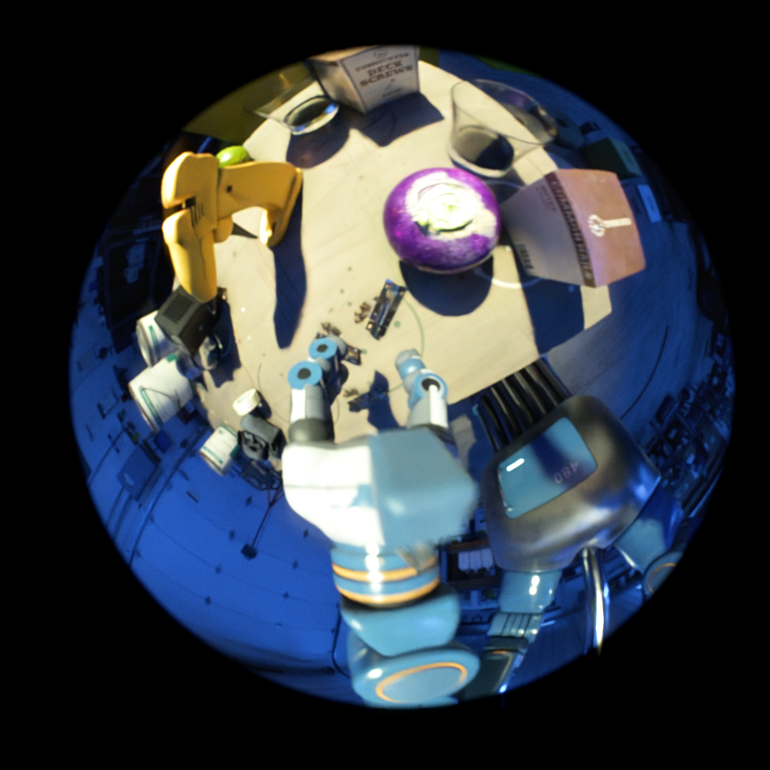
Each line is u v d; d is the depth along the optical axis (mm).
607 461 151
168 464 936
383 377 254
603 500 124
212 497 1277
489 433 501
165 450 941
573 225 60
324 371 119
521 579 168
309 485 75
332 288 197
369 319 214
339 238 166
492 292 183
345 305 207
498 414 483
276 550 1550
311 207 144
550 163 75
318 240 167
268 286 197
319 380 110
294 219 151
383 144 99
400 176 124
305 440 86
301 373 109
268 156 88
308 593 1345
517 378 478
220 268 178
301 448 80
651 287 459
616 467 132
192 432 1459
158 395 198
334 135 86
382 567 53
